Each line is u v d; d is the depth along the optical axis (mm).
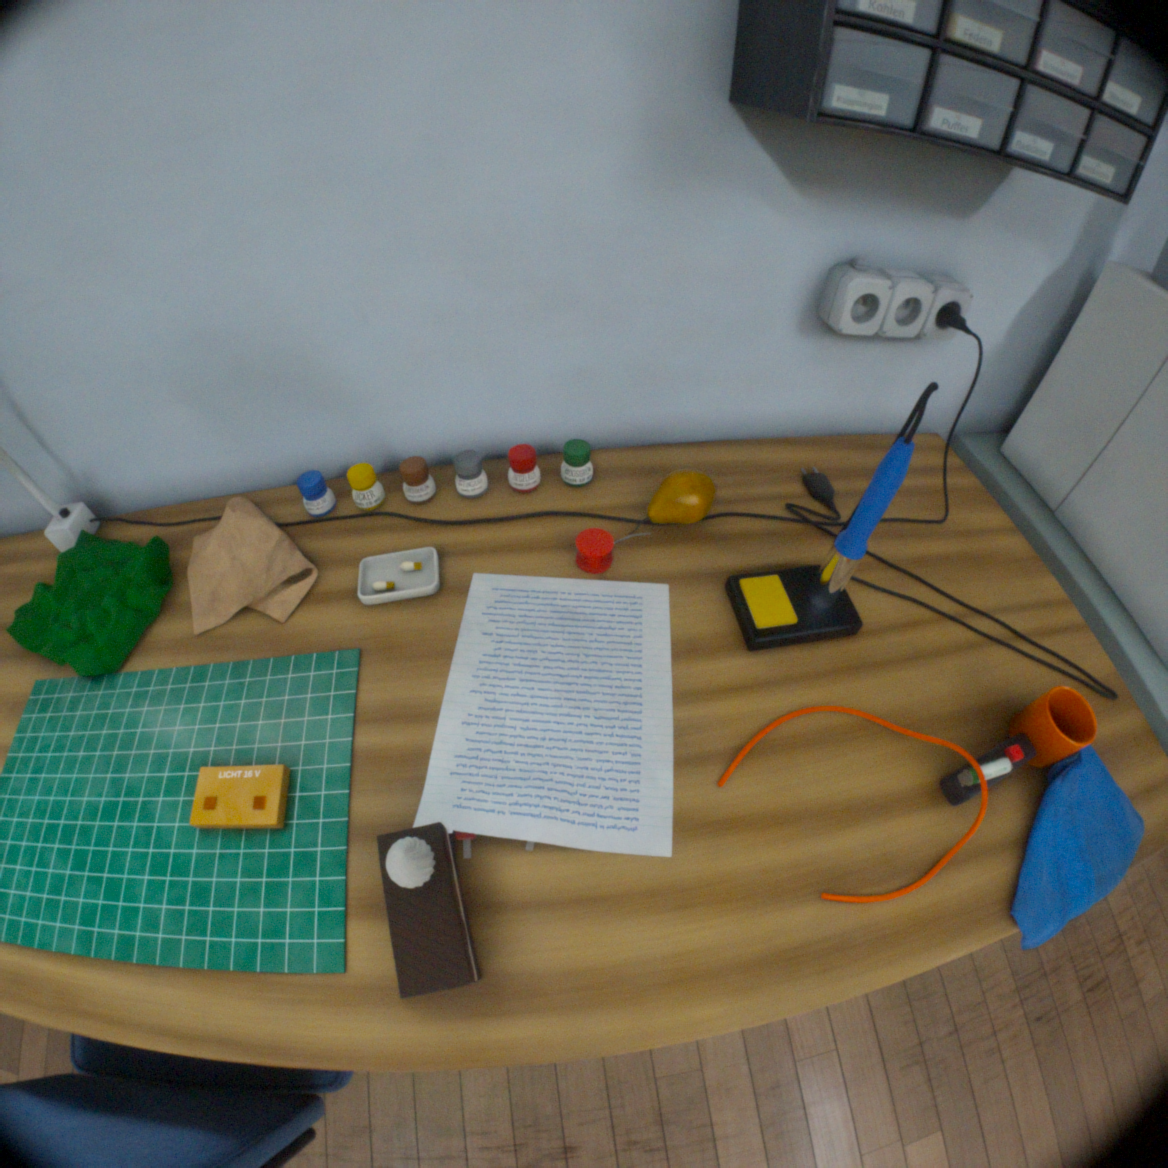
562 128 408
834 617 501
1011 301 569
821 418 720
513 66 360
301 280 487
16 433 539
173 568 596
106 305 453
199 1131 314
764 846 389
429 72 355
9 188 326
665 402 676
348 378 590
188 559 605
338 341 550
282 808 406
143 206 388
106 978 309
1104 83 235
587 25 337
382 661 509
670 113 403
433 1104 761
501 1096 774
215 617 541
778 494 647
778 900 362
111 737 447
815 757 434
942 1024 784
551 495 653
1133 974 743
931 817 390
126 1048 470
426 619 540
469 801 411
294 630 534
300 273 481
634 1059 814
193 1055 283
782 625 498
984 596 537
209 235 429
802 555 582
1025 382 682
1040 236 490
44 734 444
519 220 475
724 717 463
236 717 466
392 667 505
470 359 595
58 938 320
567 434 701
